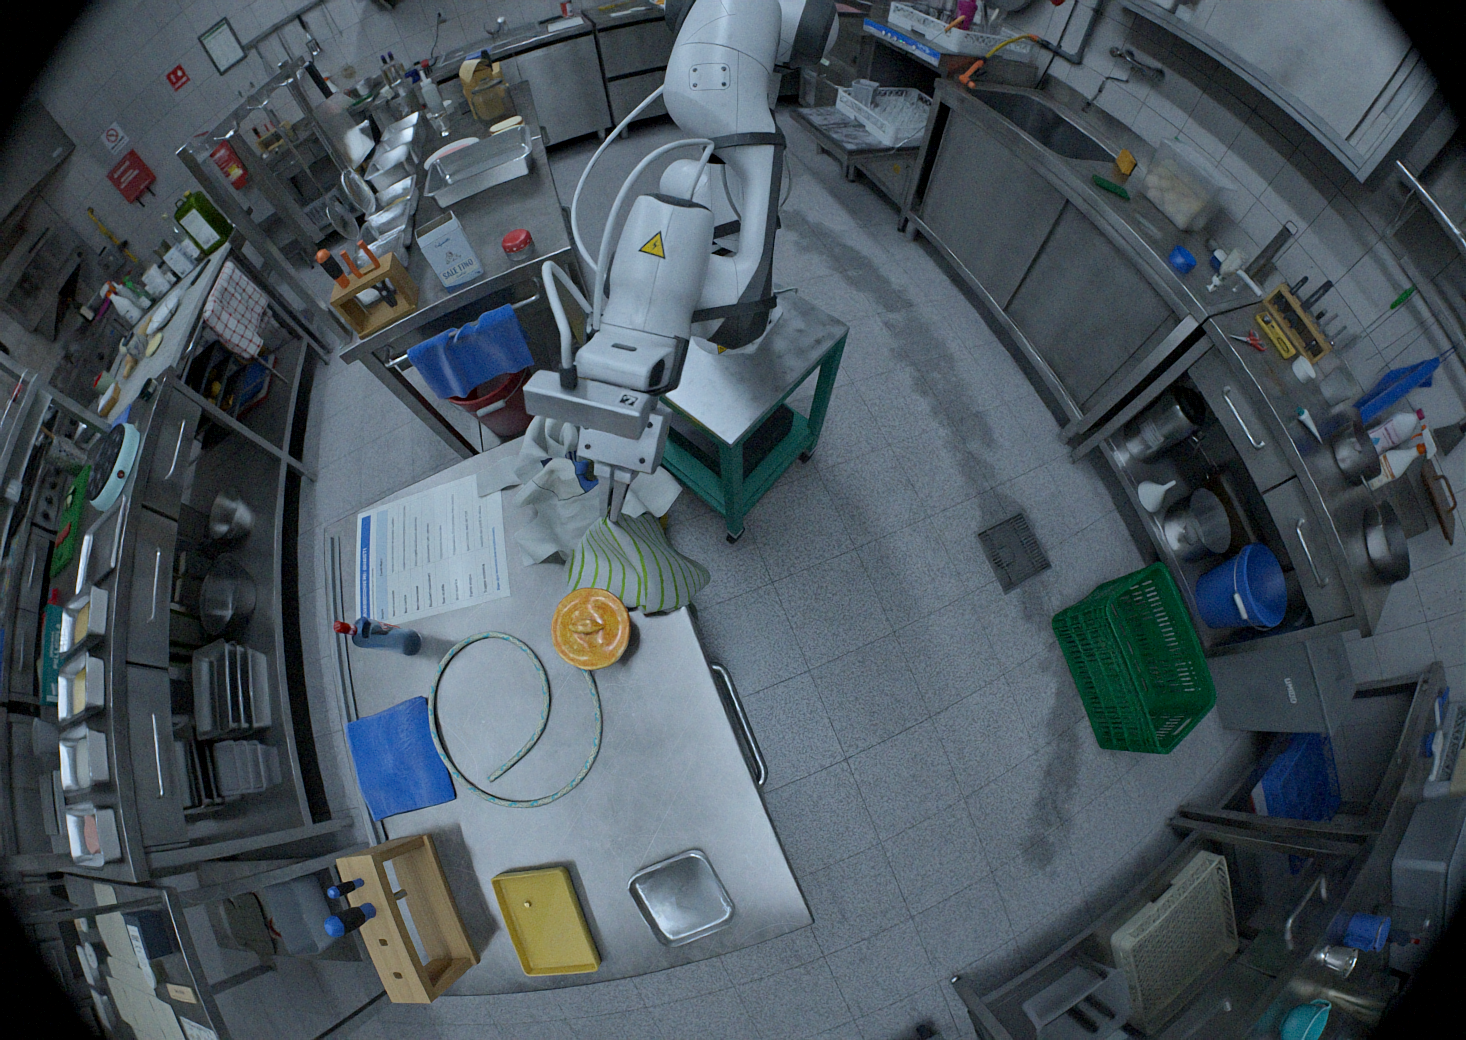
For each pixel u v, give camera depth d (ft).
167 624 2.362
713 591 4.827
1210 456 4.578
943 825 3.876
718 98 1.125
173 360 2.817
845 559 4.918
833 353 3.498
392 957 1.031
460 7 5.230
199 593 3.808
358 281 2.308
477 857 1.535
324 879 2.935
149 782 1.593
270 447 4.521
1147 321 3.444
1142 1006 2.045
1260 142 2.134
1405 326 1.405
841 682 4.463
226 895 1.717
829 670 4.511
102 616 1.690
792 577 4.863
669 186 2.203
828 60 5.796
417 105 3.819
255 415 5.056
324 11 3.760
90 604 1.572
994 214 4.730
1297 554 2.395
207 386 4.031
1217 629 3.709
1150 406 4.145
